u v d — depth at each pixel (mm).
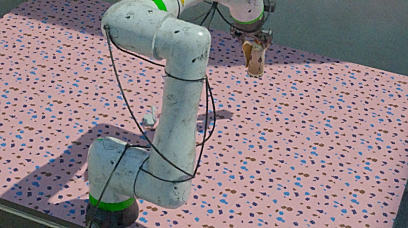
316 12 3334
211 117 2680
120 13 1908
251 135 2605
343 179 2437
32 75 2838
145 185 2032
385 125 2702
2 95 2717
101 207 2152
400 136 2652
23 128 2562
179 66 1872
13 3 3977
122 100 2736
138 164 2044
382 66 3346
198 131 2606
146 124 2609
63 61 2933
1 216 3341
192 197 2322
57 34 3104
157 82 2849
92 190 2139
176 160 1973
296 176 2435
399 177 2462
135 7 1914
